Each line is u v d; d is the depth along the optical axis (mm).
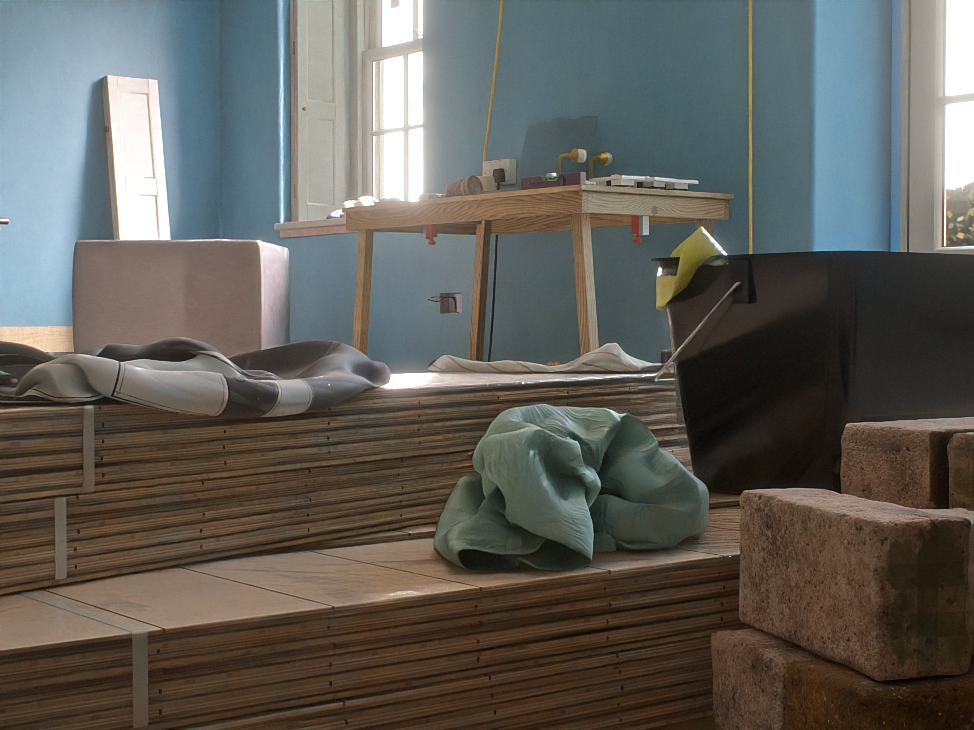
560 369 2277
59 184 6927
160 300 6003
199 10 7317
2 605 1323
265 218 7096
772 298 2020
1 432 1359
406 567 1519
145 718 1212
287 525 1653
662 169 5160
